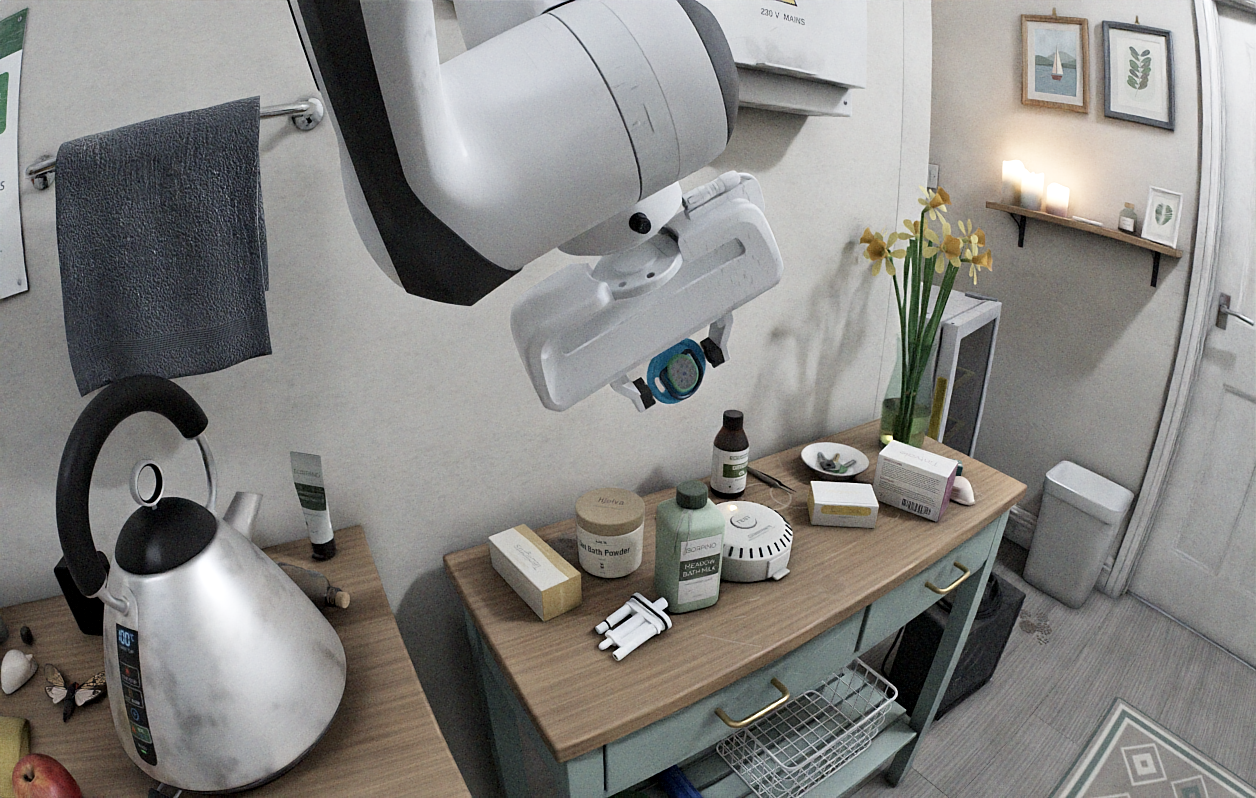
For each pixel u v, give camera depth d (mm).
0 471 433
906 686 1378
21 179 371
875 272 895
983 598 1302
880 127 940
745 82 686
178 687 317
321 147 549
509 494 805
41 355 440
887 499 865
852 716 1177
